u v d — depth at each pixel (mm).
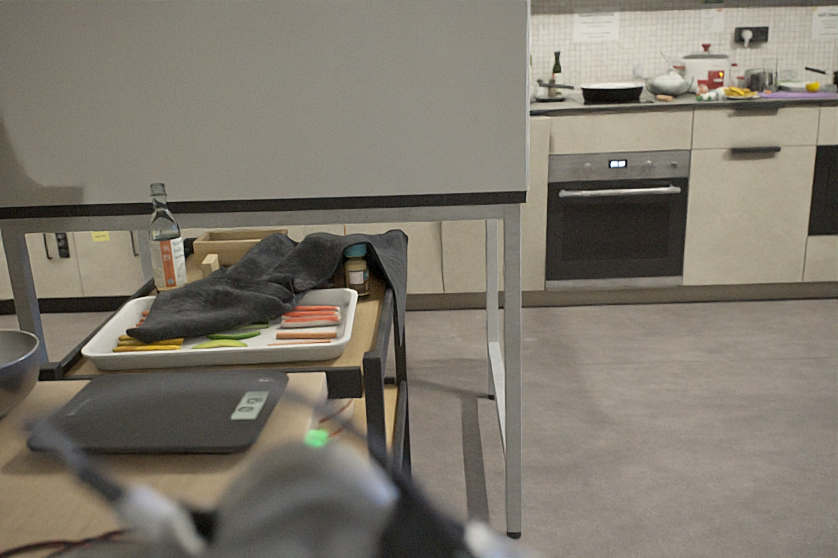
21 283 1908
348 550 223
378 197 1818
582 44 3897
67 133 1783
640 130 3433
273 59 1726
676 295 3723
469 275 3632
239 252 1611
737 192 3509
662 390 2886
